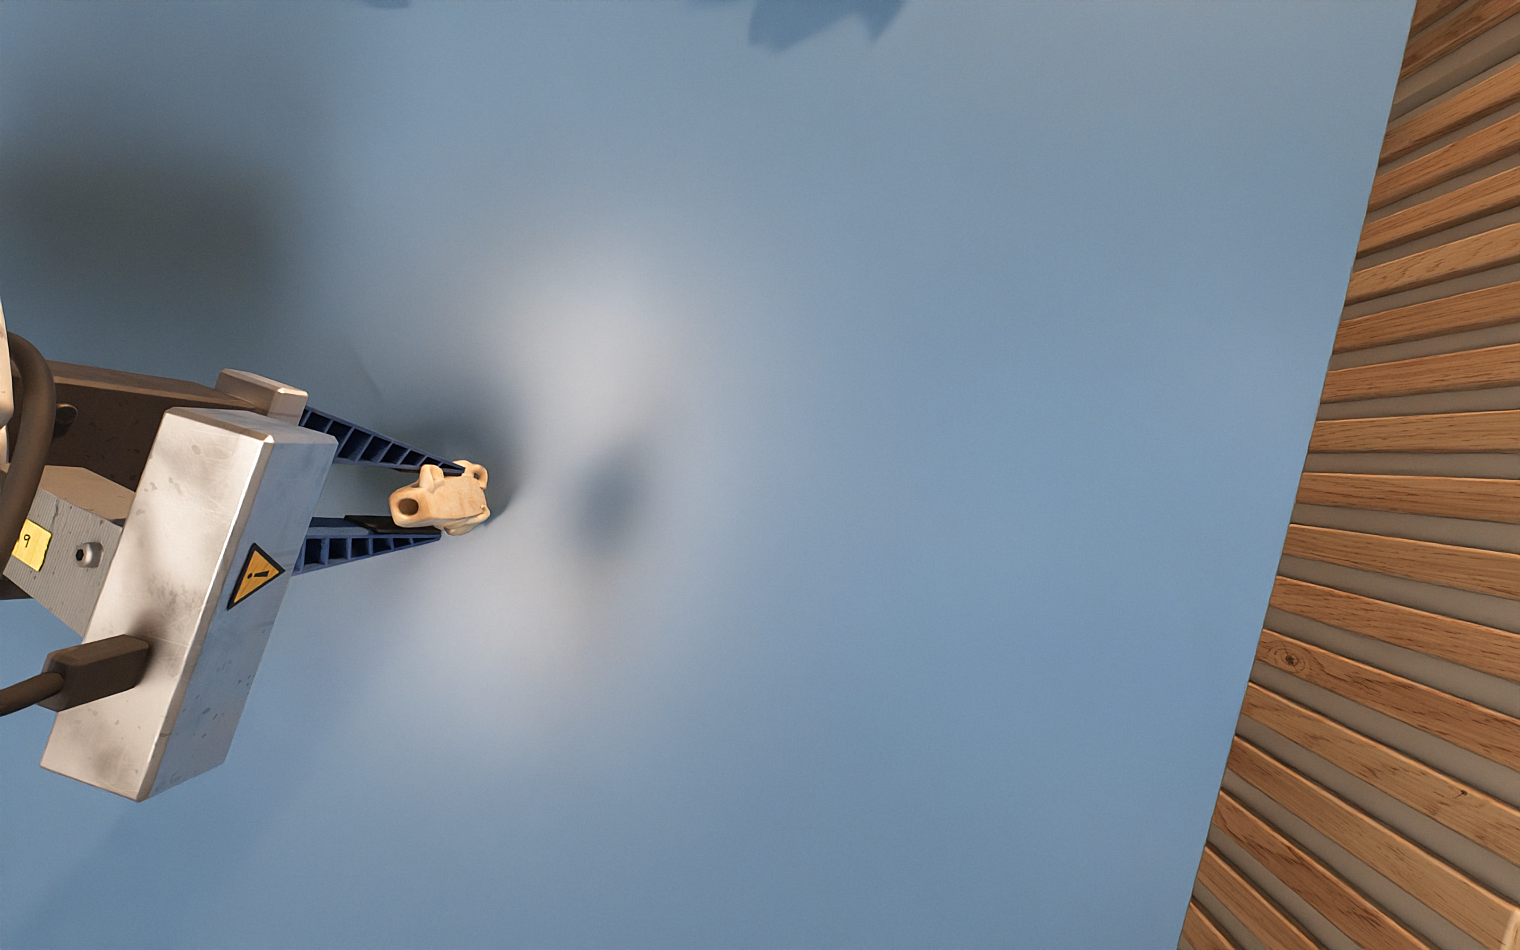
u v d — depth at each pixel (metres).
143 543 0.186
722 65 0.423
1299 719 0.629
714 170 0.421
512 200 0.421
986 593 0.413
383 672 0.413
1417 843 0.507
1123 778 0.410
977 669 0.412
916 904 0.408
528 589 0.414
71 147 0.422
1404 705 0.539
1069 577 0.414
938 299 0.419
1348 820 0.553
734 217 0.420
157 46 0.424
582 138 0.422
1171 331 0.418
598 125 0.422
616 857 0.409
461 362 0.418
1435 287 0.652
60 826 0.410
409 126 0.422
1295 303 0.418
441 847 0.409
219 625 0.189
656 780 0.410
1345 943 0.539
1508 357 0.545
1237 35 0.423
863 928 0.408
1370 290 0.708
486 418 0.417
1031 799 0.410
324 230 0.421
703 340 0.418
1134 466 0.416
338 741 0.411
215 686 0.195
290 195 0.421
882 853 0.409
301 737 0.411
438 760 0.411
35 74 0.424
